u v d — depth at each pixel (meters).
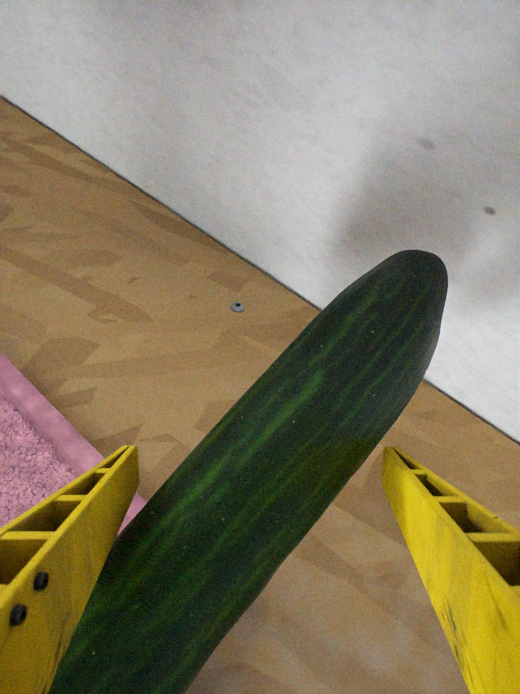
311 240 0.233
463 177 0.168
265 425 0.107
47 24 0.281
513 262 0.172
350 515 0.178
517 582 0.078
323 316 0.125
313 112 0.194
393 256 0.144
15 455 0.169
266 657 0.143
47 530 0.089
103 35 0.254
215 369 0.215
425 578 0.092
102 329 0.221
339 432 0.110
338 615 0.154
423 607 0.159
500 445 0.210
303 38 0.179
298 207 0.227
